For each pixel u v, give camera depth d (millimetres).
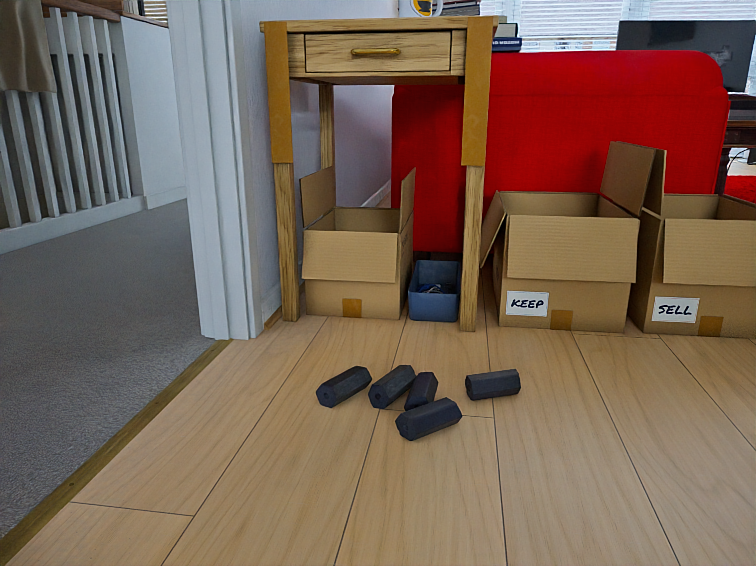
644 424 893
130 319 1340
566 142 1584
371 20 1084
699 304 1218
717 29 4876
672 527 673
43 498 723
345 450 825
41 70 2057
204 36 1036
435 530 668
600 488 742
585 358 1129
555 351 1162
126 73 2608
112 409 938
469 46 1071
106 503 714
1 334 1251
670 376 1053
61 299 1482
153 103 2827
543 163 1611
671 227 1166
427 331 1267
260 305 1246
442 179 1670
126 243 2101
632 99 1524
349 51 1124
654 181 1205
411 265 1594
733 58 4949
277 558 627
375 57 1120
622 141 1561
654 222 1211
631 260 1168
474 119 1110
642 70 1507
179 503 714
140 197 2760
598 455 813
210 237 1147
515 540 653
